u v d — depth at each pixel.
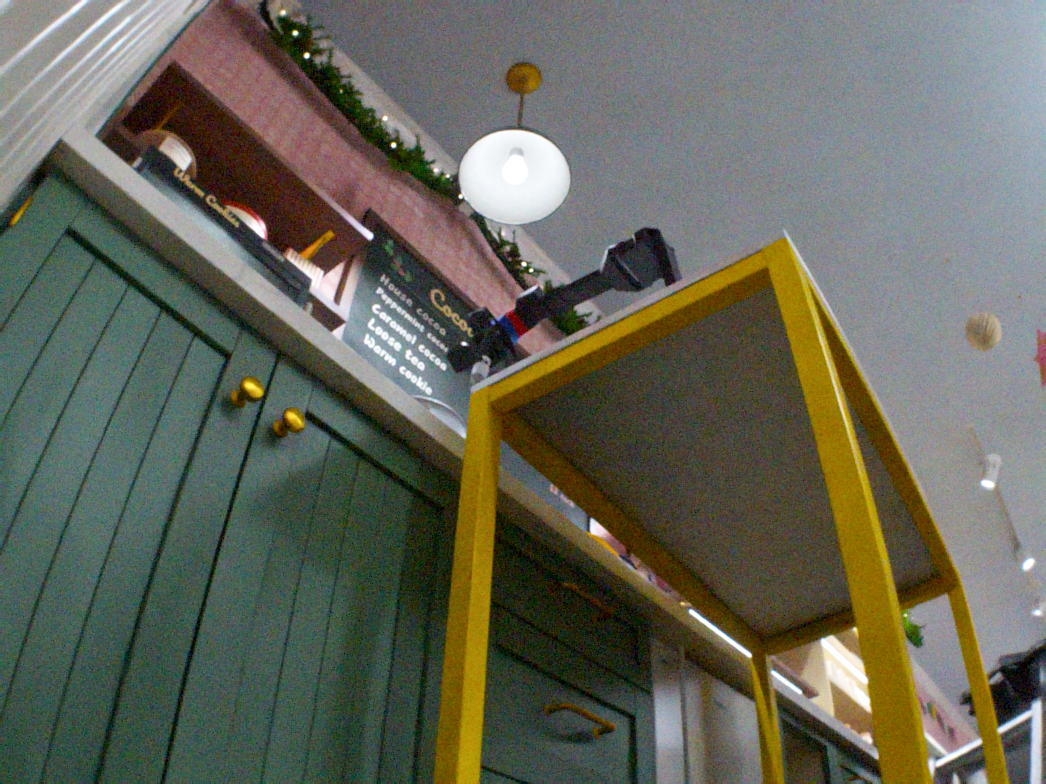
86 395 0.736
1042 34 2.266
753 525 1.348
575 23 2.432
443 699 0.828
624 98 2.629
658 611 1.452
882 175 2.782
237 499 0.839
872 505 0.678
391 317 2.221
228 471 0.845
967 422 3.757
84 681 0.610
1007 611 5.263
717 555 1.416
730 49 2.470
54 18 0.269
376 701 0.883
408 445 1.127
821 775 1.928
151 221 0.852
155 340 0.840
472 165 2.179
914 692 0.554
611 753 1.201
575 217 2.998
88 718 0.596
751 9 2.357
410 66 2.554
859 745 2.072
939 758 1.907
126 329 0.810
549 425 1.175
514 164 2.132
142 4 0.512
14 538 0.610
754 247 0.945
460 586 0.916
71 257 0.778
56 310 0.739
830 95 2.564
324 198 1.809
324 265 1.947
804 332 0.820
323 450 0.994
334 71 2.504
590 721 1.196
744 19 2.386
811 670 3.271
